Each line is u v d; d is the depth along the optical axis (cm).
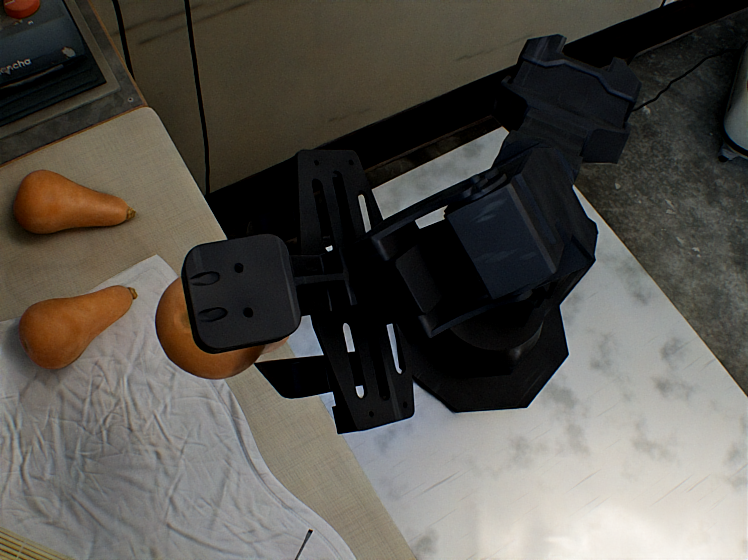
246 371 83.1
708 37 232.3
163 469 77.9
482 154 116.8
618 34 212.6
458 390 99.5
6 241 88.2
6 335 83.0
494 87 202.3
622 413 100.3
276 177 184.8
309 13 148.6
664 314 106.9
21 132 96.6
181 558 74.2
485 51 188.4
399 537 76.9
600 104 64.1
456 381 100.0
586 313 106.3
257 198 187.5
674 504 95.3
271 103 163.9
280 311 38.0
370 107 182.9
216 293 37.4
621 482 96.2
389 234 39.8
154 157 94.3
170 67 141.2
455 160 116.1
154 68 139.3
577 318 105.9
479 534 92.6
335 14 152.4
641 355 104.0
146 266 87.7
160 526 75.4
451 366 100.9
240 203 185.5
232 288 37.6
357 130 187.2
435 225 41.3
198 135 159.9
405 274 38.8
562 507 94.5
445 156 116.3
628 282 108.8
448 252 40.9
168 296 50.0
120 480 77.1
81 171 92.9
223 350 39.2
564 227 40.5
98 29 104.8
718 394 102.1
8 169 92.5
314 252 44.5
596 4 196.1
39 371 81.4
